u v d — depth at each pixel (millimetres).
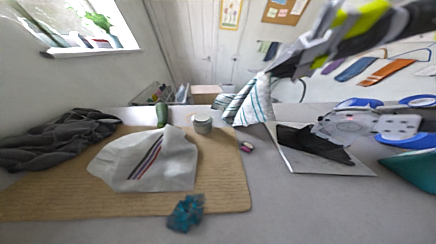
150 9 1039
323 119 230
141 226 154
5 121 260
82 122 256
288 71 198
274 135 329
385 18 112
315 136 250
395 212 188
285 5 1145
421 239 161
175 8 1065
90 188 187
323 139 243
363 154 297
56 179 195
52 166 194
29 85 300
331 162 258
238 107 305
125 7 740
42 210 159
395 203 200
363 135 193
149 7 1026
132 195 182
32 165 172
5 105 262
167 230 152
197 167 232
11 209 158
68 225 150
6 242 135
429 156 209
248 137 326
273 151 286
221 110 457
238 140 312
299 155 270
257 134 340
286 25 1317
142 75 885
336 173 235
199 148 275
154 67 1128
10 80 271
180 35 1271
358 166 254
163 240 144
